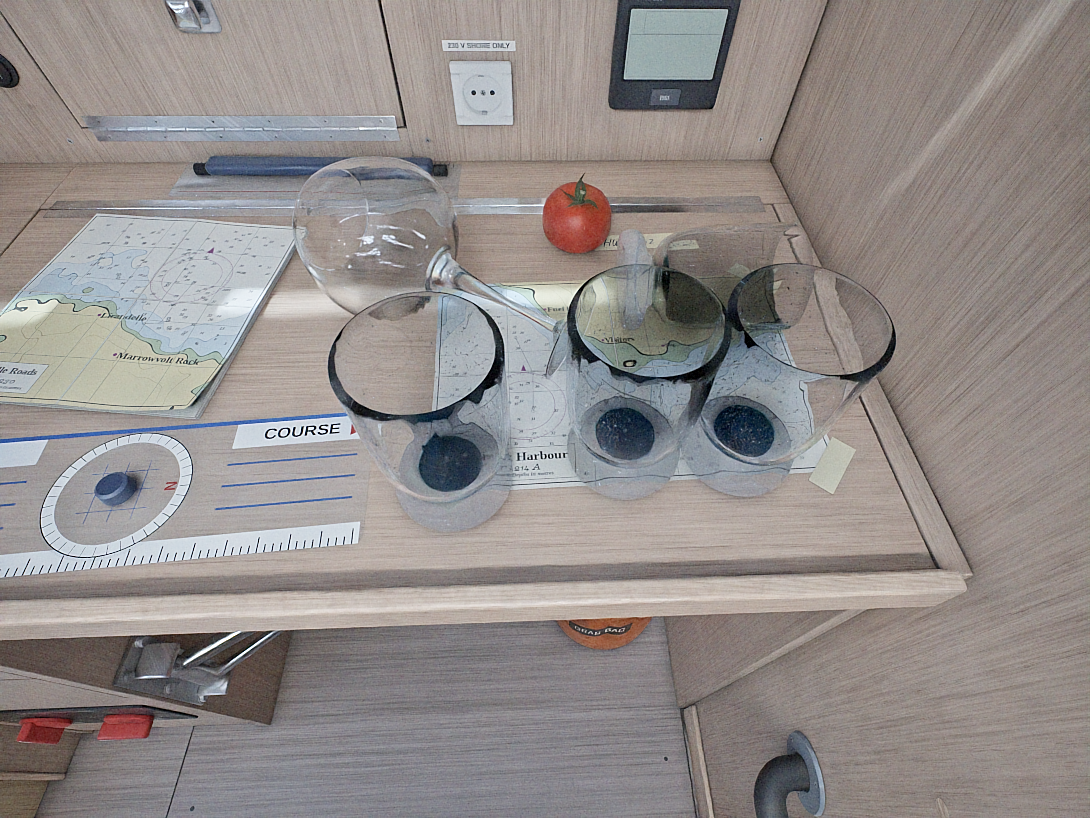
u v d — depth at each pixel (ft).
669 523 1.184
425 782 3.143
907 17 1.302
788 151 1.916
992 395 1.083
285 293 1.580
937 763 1.255
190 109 1.813
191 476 1.211
